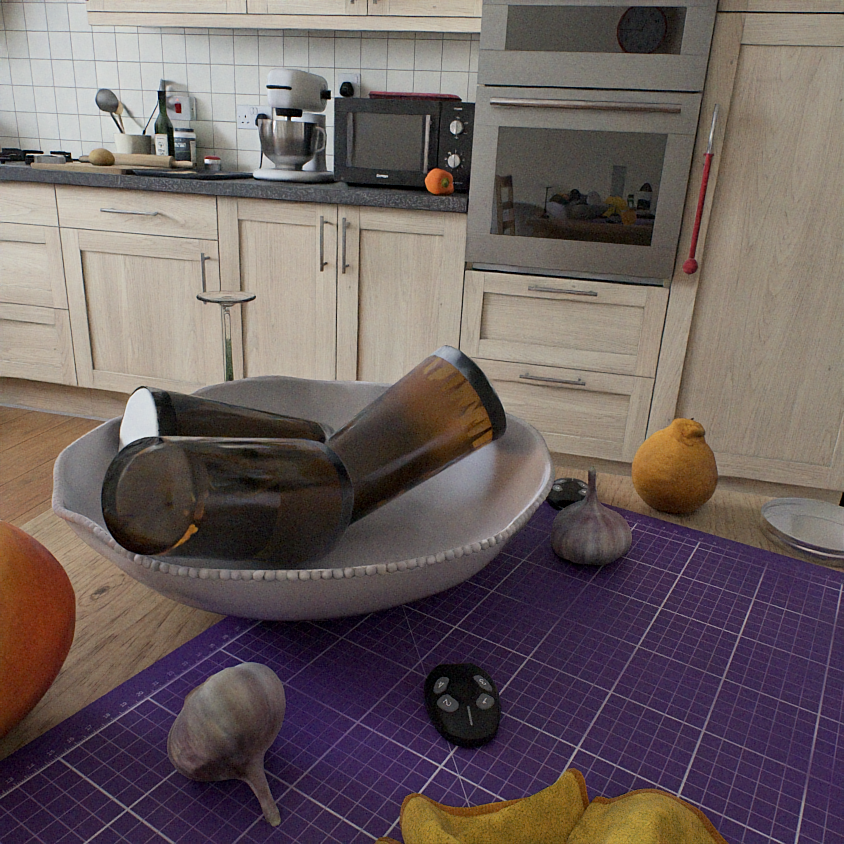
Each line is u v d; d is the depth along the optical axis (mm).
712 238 2043
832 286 2008
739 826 330
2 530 346
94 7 2499
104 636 436
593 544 513
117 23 2503
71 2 2843
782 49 1862
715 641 458
